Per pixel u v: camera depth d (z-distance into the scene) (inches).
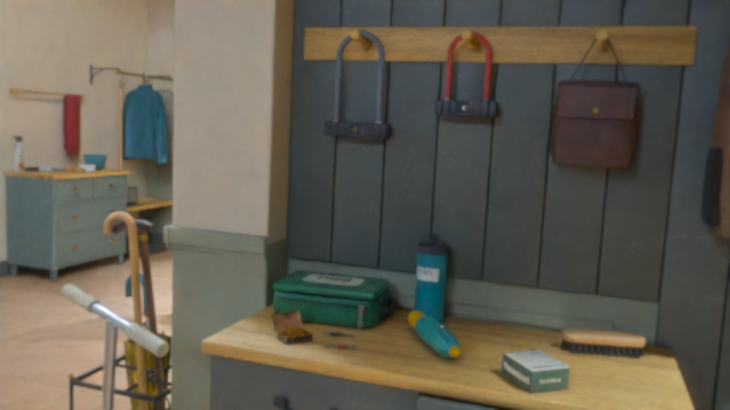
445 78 60.36
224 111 63.69
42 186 187.84
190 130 65.15
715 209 48.06
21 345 138.05
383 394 48.33
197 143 65.04
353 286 58.81
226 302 65.77
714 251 54.47
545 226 58.74
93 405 111.16
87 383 73.37
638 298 56.78
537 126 58.11
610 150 52.99
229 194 64.42
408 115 61.85
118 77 235.04
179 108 65.31
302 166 65.95
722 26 52.66
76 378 74.67
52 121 208.11
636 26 54.57
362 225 64.47
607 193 56.76
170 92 240.17
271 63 61.58
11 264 194.93
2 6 187.25
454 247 61.66
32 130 200.99
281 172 65.16
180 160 65.88
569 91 53.21
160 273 208.36
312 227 66.26
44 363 128.75
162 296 181.49
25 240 191.93
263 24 61.42
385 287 60.68
